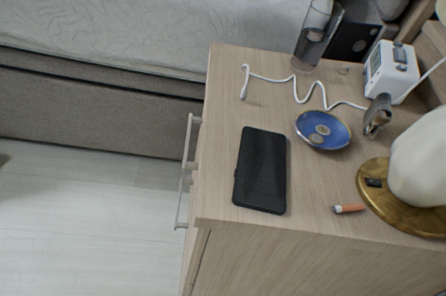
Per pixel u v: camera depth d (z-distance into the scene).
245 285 0.576
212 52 0.674
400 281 0.519
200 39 0.790
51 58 0.878
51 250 0.916
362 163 0.520
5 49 0.869
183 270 0.684
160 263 0.933
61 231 0.955
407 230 0.437
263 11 0.740
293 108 0.590
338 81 0.672
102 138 1.057
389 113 0.524
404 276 0.505
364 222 0.443
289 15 0.747
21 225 0.952
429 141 0.387
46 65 0.866
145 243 0.966
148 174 1.137
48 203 1.008
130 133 1.033
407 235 0.441
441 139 0.377
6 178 1.045
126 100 0.934
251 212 0.424
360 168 0.495
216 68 0.638
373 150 0.545
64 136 1.058
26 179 1.052
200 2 0.732
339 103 0.621
